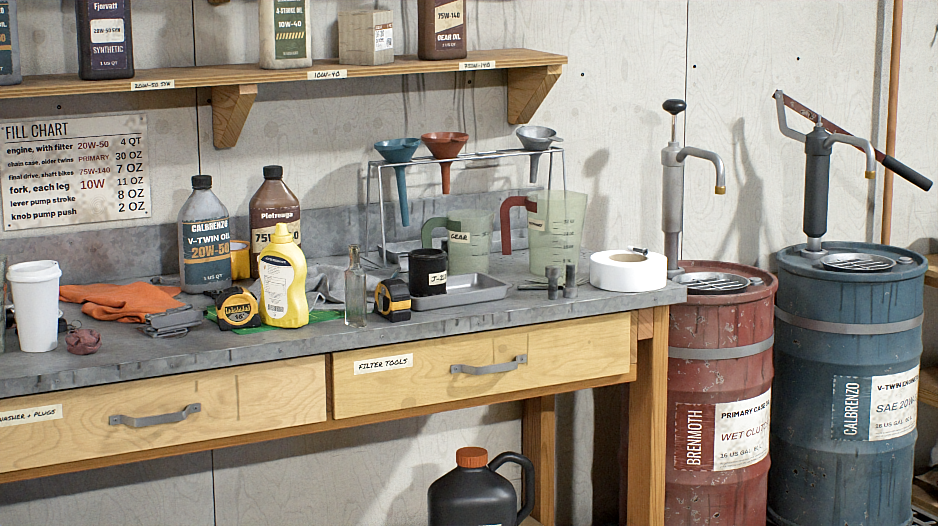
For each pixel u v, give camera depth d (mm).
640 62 3868
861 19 4138
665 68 3903
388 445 3769
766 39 4018
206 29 3377
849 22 4123
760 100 4047
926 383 4331
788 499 3988
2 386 2721
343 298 3171
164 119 3375
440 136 3602
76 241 3337
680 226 3799
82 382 2782
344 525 3760
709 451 3665
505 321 3136
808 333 3861
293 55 3302
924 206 4359
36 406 2771
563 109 3799
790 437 3949
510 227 3791
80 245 3343
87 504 3468
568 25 3760
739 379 3644
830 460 3893
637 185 3934
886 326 3809
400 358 3067
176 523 3569
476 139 3712
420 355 3085
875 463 3886
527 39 3719
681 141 3966
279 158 3507
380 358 3048
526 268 3477
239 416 2943
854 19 4128
